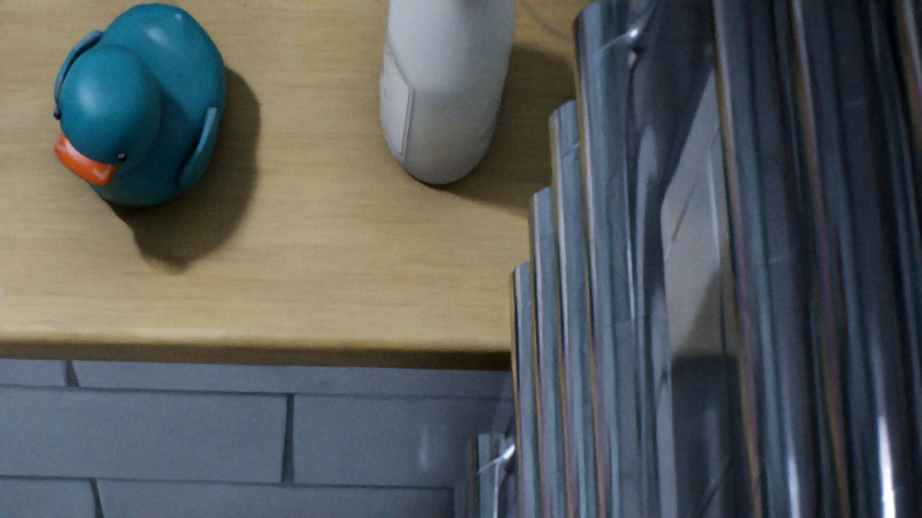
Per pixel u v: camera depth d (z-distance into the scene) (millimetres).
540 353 545
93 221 773
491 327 754
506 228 769
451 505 926
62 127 722
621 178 456
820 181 258
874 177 251
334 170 779
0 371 802
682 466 655
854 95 256
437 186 776
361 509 934
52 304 761
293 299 760
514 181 776
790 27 271
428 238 768
